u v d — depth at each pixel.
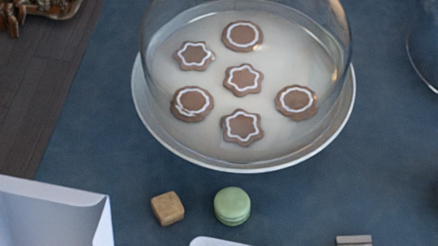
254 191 0.994
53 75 2.750
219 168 0.877
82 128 1.046
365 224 0.969
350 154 1.023
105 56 1.111
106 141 1.035
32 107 2.677
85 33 2.853
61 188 0.733
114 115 1.057
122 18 1.150
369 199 0.988
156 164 1.016
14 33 2.819
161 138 0.901
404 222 0.971
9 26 2.822
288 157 0.893
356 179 1.003
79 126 1.048
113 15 1.153
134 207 0.982
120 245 0.955
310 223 0.970
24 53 2.804
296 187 0.997
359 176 1.006
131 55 1.112
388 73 1.095
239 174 1.008
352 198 0.989
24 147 2.591
